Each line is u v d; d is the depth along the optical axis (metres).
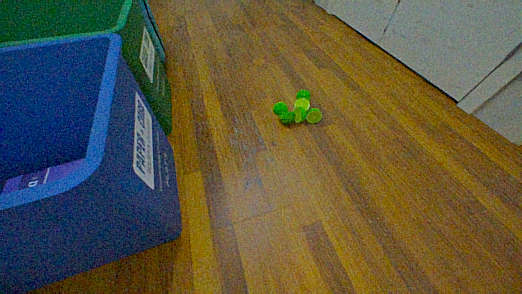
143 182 0.279
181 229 0.412
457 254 0.389
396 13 0.766
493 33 0.532
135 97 0.344
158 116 0.512
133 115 0.311
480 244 0.400
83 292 0.357
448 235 0.411
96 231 0.254
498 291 0.353
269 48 0.895
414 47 0.734
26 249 0.229
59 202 0.181
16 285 0.309
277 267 0.378
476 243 0.401
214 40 0.945
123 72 0.318
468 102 0.621
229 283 0.363
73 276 0.372
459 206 0.448
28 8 0.475
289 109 0.648
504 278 0.365
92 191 0.186
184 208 0.449
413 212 0.440
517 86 0.522
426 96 0.683
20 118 0.366
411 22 0.722
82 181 0.160
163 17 1.119
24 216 0.180
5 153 0.406
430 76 0.707
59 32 0.524
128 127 0.278
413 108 0.646
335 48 0.890
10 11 0.470
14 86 0.326
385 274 0.370
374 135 0.577
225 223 0.429
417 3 0.688
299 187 0.479
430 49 0.685
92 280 0.368
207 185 0.484
